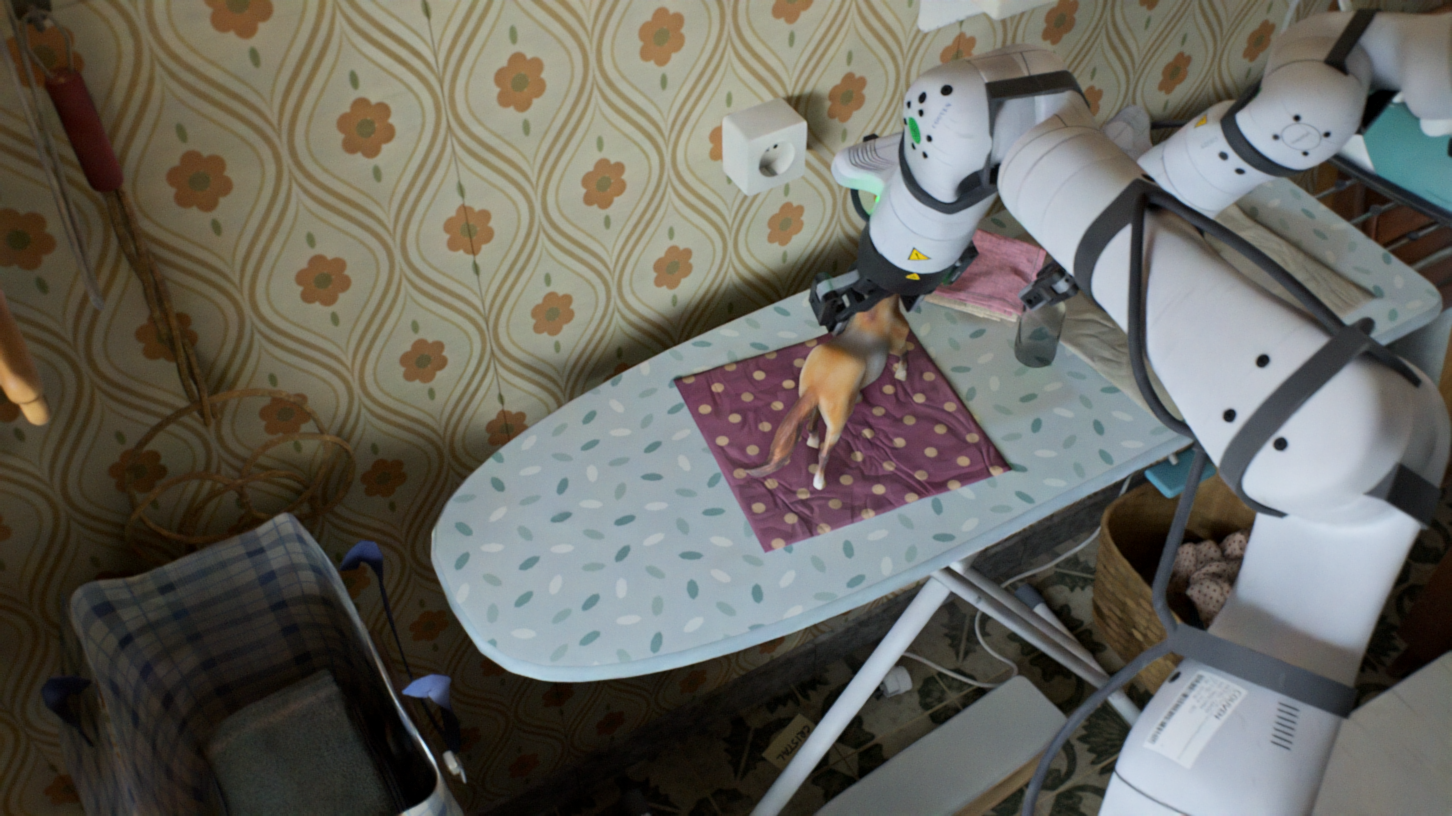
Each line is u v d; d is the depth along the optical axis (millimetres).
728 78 1246
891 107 1383
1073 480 1207
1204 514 2172
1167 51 1557
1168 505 2152
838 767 2016
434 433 1355
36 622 1250
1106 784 1996
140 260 1024
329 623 1339
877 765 2017
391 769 1301
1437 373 2351
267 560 1250
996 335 1329
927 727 2059
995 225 1438
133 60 953
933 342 1323
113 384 1122
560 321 1342
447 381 1317
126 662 1224
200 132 1015
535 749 1865
